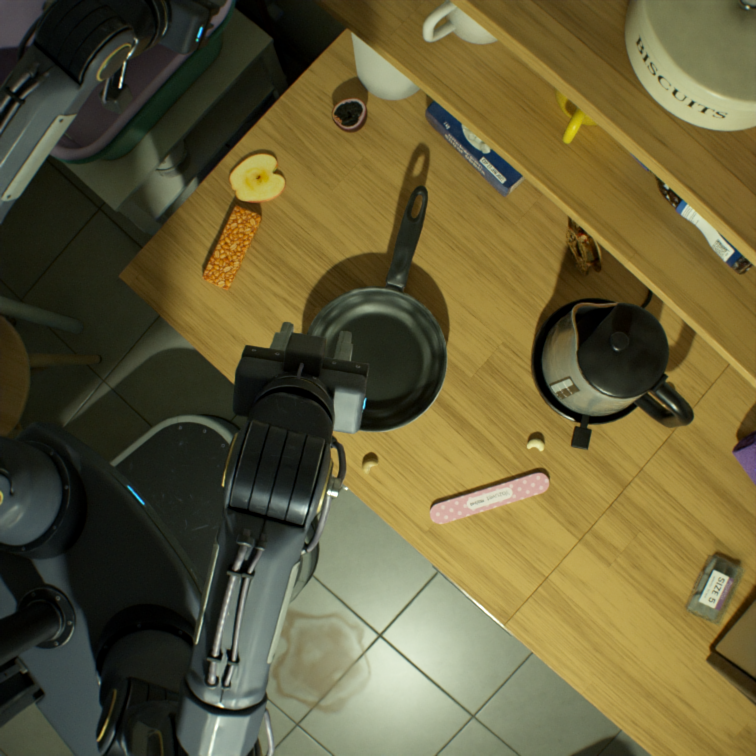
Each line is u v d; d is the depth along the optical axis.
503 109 0.973
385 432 1.422
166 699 1.148
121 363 2.341
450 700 2.292
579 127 0.899
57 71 0.808
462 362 1.424
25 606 1.331
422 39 0.978
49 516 1.275
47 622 1.275
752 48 0.634
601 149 0.970
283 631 2.306
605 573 1.407
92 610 1.336
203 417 2.083
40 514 1.257
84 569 1.339
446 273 1.430
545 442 1.417
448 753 2.286
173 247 1.439
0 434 1.887
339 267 1.433
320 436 0.778
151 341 2.341
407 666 2.297
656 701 1.397
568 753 2.280
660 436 1.414
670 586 1.404
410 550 2.309
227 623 0.763
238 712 0.799
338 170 1.439
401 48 0.978
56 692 1.332
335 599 2.307
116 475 1.383
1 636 1.127
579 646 1.403
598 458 1.414
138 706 1.072
